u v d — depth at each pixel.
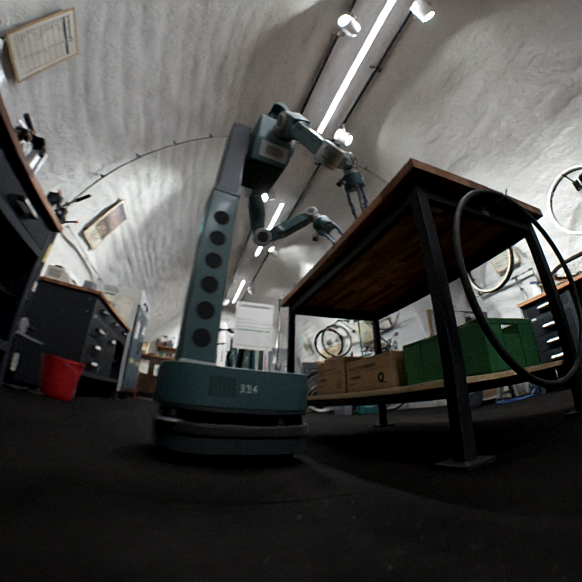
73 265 2.674
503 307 3.215
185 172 3.549
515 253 3.059
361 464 0.646
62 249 2.394
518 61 2.375
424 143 3.417
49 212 1.092
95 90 1.834
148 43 1.931
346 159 1.206
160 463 0.520
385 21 2.520
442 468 0.504
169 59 2.187
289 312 1.905
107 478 0.338
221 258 1.004
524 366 0.775
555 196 2.629
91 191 2.471
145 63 2.048
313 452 0.849
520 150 2.777
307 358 8.375
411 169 0.906
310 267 6.176
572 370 0.649
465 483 0.384
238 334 2.304
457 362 0.625
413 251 1.350
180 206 4.105
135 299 3.449
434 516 0.274
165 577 0.130
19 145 0.787
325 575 0.163
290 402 0.733
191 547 0.193
